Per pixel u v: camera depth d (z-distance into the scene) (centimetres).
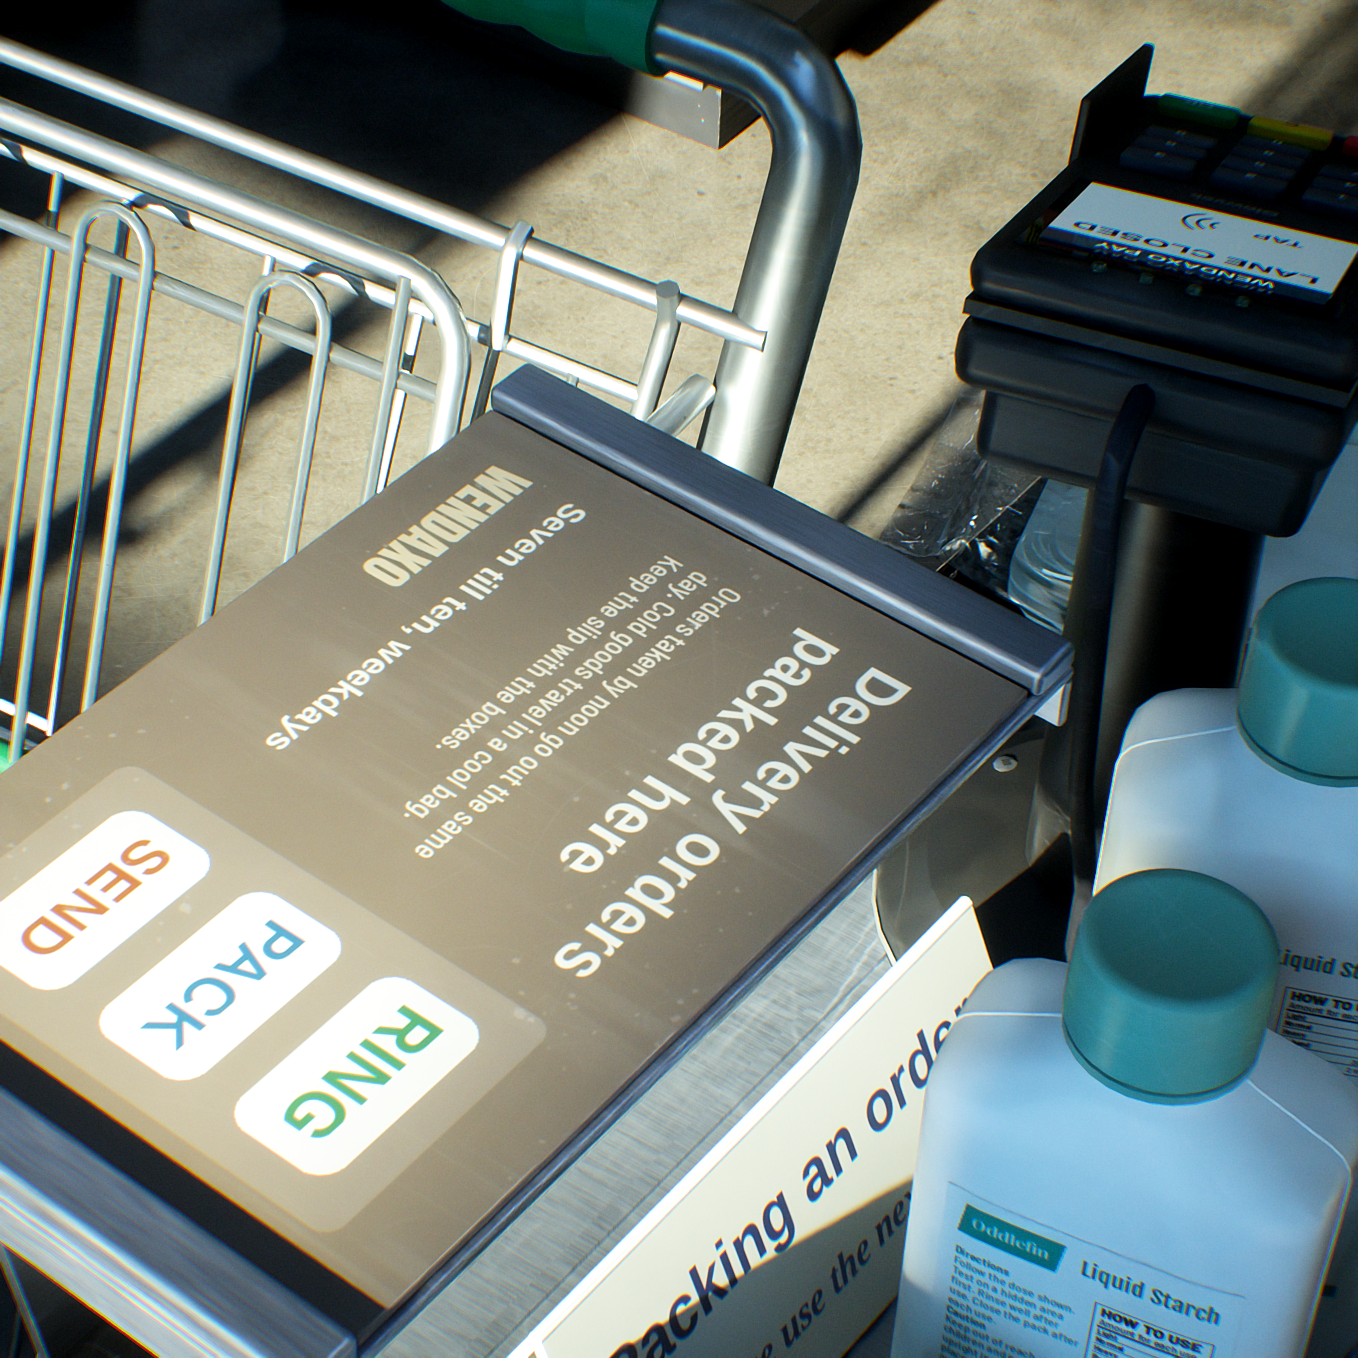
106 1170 55.1
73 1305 73.2
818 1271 74.9
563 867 61.0
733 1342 73.0
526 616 66.1
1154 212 69.3
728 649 65.6
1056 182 71.2
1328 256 68.2
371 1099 56.8
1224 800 65.3
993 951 82.9
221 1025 58.0
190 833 61.4
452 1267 54.6
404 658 65.1
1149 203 70.0
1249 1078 59.4
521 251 92.8
